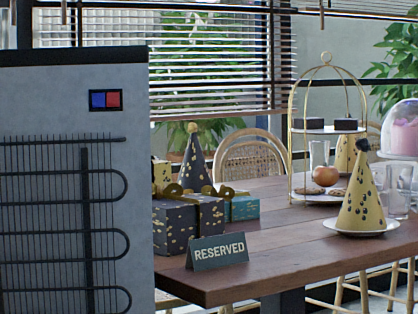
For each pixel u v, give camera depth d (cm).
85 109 101.7
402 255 146.7
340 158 240.6
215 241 133.9
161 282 129.8
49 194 100.4
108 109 102.1
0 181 99.8
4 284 102.5
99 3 265.7
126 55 101.7
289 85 308.1
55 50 100.0
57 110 101.1
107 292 105.1
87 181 101.9
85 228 102.6
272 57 298.9
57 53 100.1
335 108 630.8
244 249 137.1
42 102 100.7
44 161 101.6
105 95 101.8
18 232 100.5
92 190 103.1
